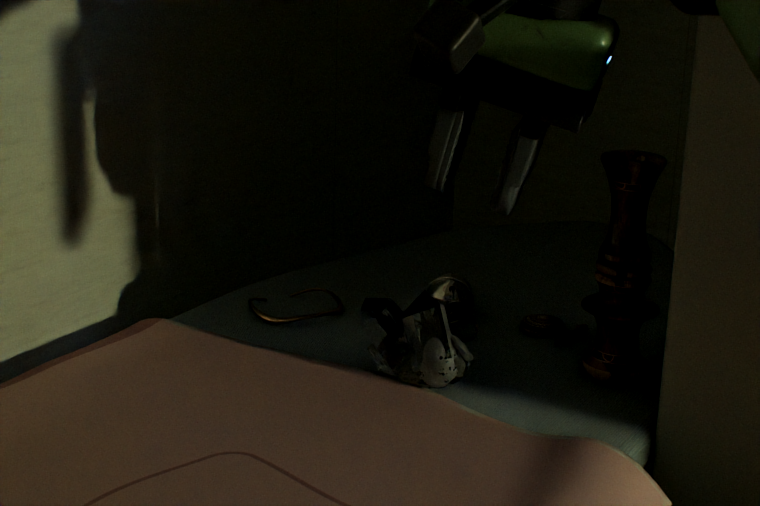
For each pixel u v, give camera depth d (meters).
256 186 0.964
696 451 0.684
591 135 1.167
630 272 0.730
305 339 0.807
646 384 0.755
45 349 0.798
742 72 0.623
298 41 0.978
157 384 0.730
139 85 0.830
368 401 0.716
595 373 0.751
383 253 0.985
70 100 0.778
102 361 0.758
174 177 0.877
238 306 0.861
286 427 0.681
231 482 0.621
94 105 0.797
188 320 0.832
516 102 0.657
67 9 0.762
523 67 0.650
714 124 0.636
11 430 0.664
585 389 0.745
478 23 0.573
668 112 1.124
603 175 1.171
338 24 1.022
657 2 1.106
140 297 0.869
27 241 0.768
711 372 0.669
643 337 0.829
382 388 0.733
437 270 0.949
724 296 0.655
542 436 0.677
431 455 0.655
